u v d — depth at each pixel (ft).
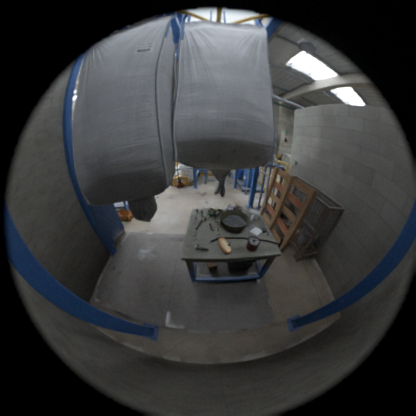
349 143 1.941
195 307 3.181
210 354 1.955
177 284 3.860
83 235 3.075
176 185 12.395
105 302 2.578
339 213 3.132
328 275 3.443
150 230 6.671
